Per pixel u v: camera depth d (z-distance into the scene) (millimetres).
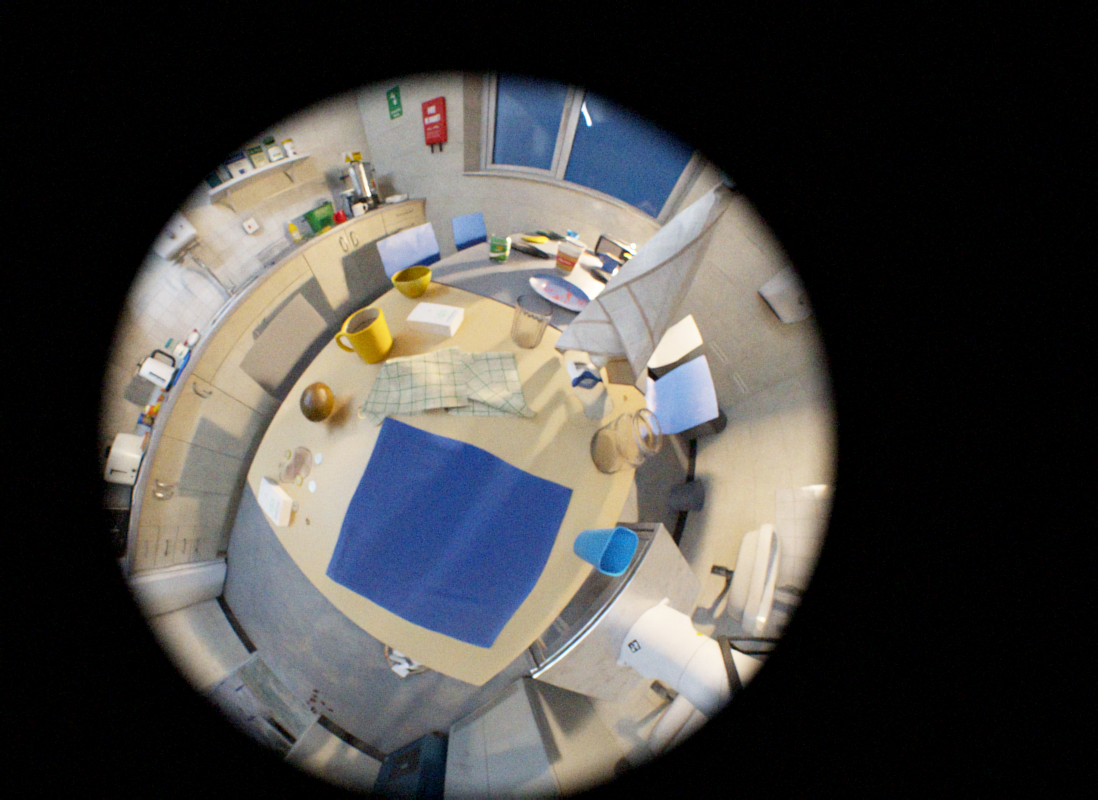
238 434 771
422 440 315
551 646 218
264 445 316
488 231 964
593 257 624
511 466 303
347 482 299
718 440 698
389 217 763
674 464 1020
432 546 271
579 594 812
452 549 270
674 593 184
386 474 301
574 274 506
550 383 350
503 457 312
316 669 508
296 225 484
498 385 340
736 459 480
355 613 227
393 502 289
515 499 291
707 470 749
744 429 445
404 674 577
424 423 328
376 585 247
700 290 365
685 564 202
